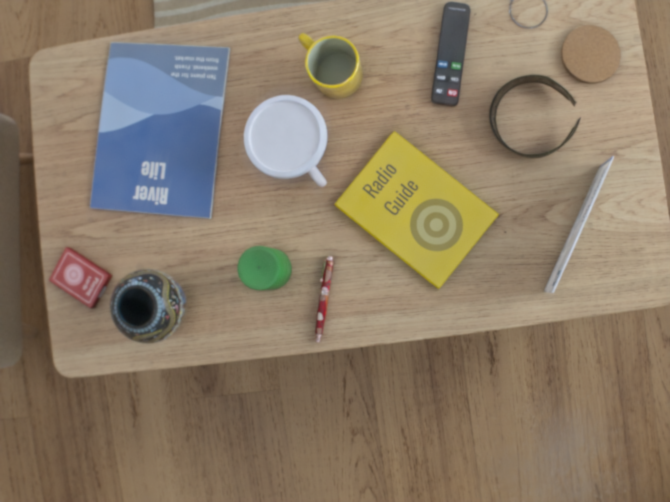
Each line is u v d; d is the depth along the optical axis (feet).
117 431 6.040
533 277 4.721
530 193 4.752
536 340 6.100
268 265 4.393
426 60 4.800
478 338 6.099
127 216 4.735
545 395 6.074
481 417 6.062
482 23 4.815
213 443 6.039
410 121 4.776
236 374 6.074
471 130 4.774
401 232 4.694
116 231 4.729
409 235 4.693
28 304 6.100
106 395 6.058
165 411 6.053
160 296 4.247
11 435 6.031
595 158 4.766
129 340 4.688
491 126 4.653
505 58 4.802
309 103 4.463
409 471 6.033
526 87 4.792
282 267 4.428
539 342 6.099
